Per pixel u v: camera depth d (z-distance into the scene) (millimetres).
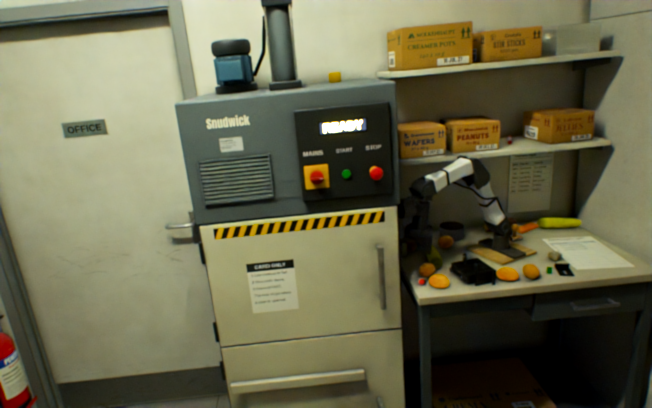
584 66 1846
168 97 1974
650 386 1719
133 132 2012
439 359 2300
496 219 1743
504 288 1553
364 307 1603
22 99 1951
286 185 1465
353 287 1579
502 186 2077
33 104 1959
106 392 2399
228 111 1388
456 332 2295
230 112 1390
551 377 2100
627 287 1583
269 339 1625
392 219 1511
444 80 1927
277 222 1496
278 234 1510
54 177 2055
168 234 2158
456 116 1974
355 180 1454
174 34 1823
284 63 1554
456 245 1936
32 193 2073
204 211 1479
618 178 1776
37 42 1887
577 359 2191
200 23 1822
